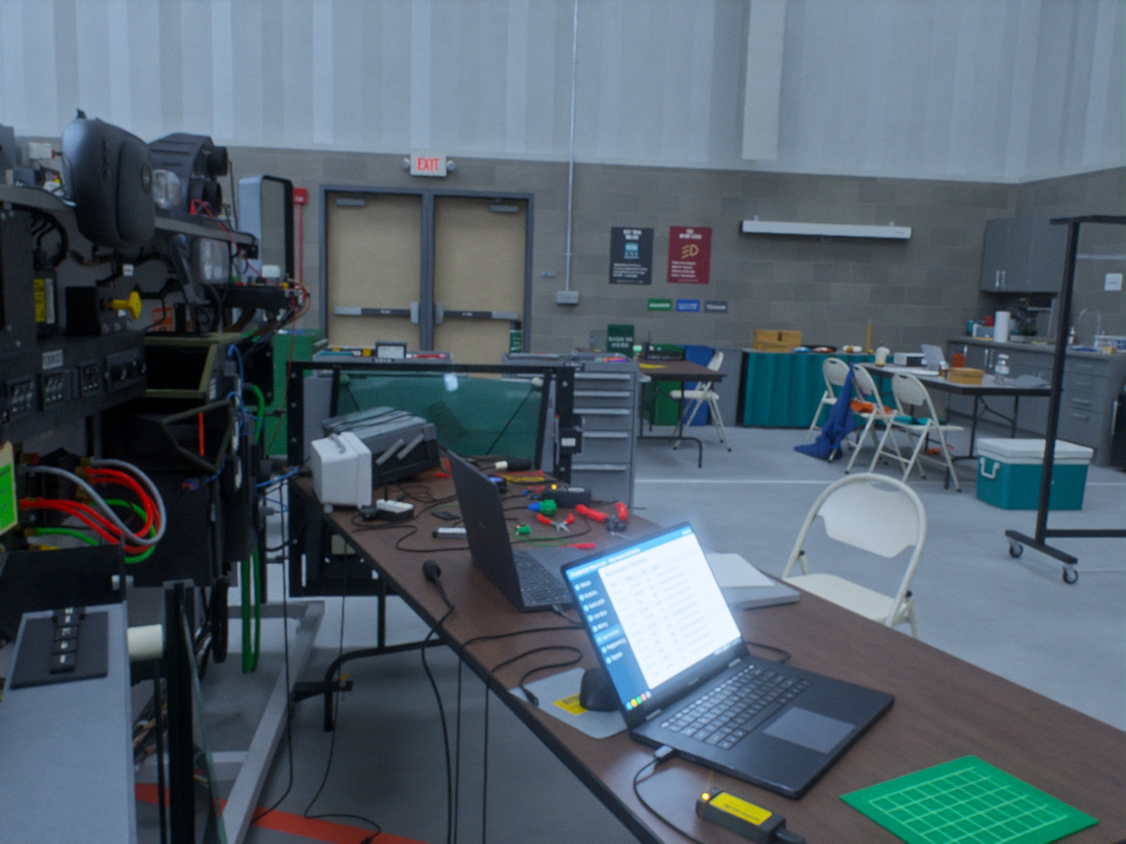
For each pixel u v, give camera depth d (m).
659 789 1.163
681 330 9.652
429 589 1.880
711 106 9.457
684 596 1.506
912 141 9.764
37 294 1.656
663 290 9.569
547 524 2.412
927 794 1.166
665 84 9.416
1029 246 9.096
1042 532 4.727
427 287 9.287
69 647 0.885
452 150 9.123
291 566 3.443
